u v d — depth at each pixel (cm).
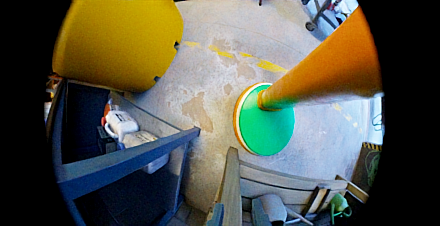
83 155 43.4
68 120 25.9
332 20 29.5
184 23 84.6
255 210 9.2
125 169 18.7
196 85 80.7
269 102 37.7
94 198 26.2
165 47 69.8
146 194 65.4
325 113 59.0
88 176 7.4
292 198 43.3
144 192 65.9
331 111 57.0
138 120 66.0
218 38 78.1
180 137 49.8
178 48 84.8
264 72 71.3
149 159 28.7
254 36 72.6
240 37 74.8
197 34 81.7
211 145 77.9
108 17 21.0
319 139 60.1
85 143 50.1
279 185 45.8
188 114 81.6
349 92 5.4
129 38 40.0
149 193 64.6
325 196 34.2
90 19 11.8
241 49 74.6
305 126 63.9
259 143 54.4
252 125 55.3
